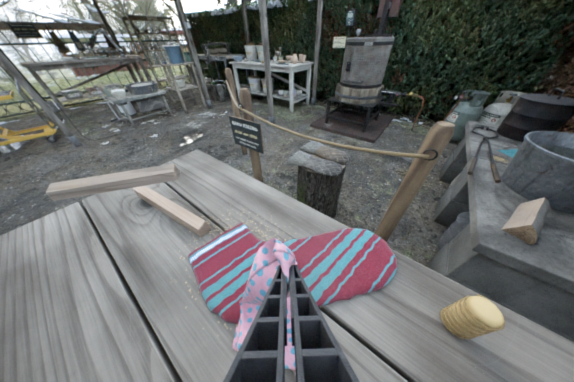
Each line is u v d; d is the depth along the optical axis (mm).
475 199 809
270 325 65
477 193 837
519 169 811
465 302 157
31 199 1621
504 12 1924
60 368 160
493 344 167
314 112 3346
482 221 712
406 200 691
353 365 158
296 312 69
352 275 211
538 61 2052
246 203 317
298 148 2271
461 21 2130
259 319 66
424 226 1312
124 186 238
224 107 3699
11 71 1848
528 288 646
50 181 1827
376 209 1449
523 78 2104
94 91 3724
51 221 293
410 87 2760
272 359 52
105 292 208
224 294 198
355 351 165
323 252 234
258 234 266
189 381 153
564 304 604
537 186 758
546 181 729
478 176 936
